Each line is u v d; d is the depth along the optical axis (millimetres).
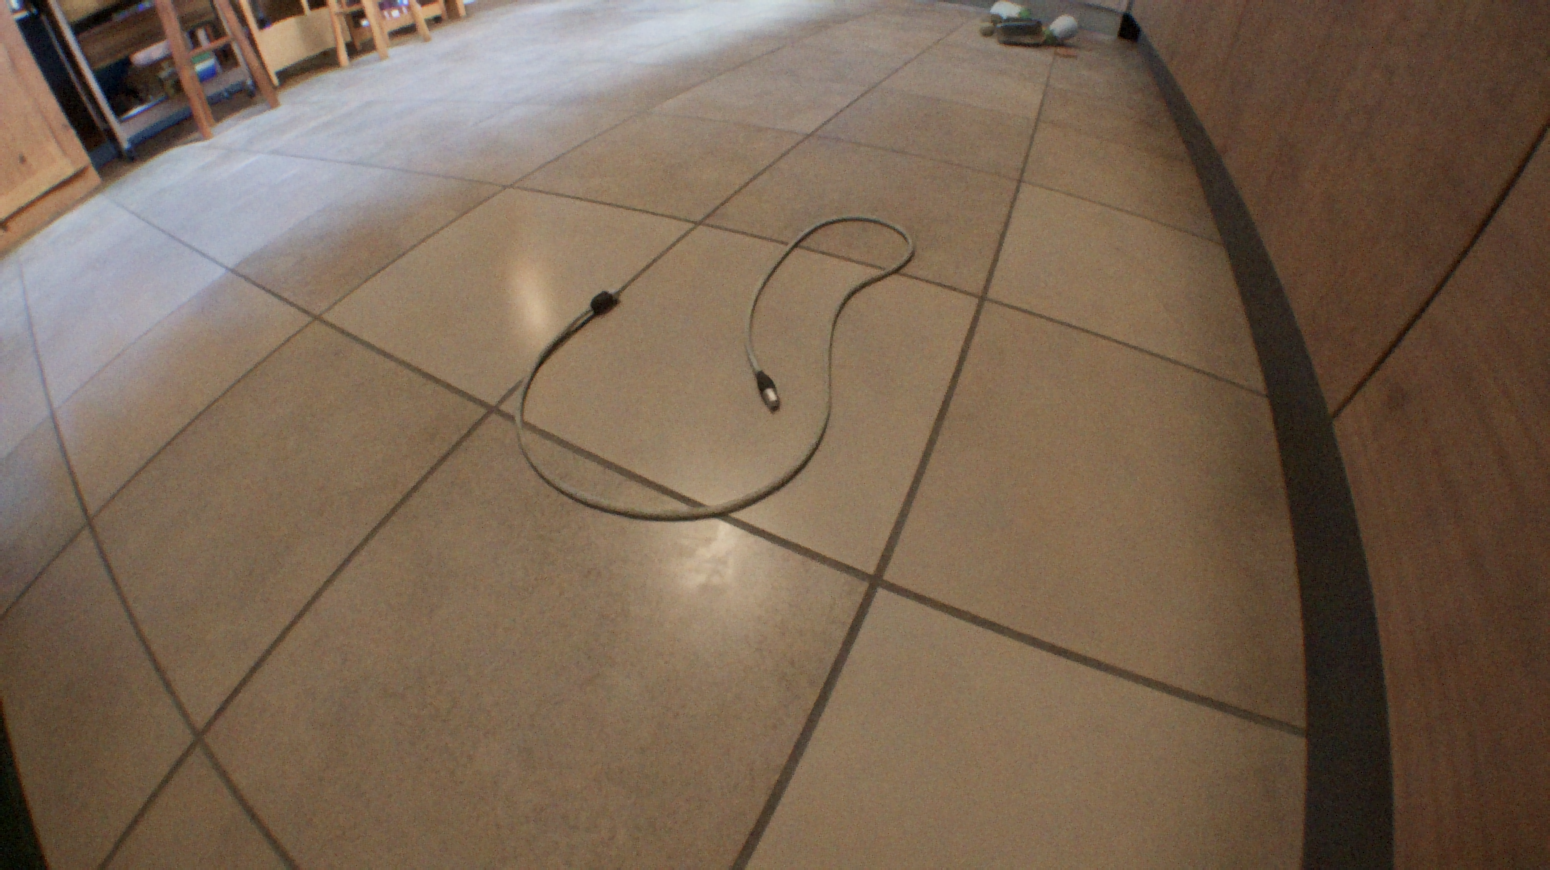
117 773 193
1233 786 208
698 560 316
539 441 377
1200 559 301
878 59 1094
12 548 285
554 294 496
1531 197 114
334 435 382
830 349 437
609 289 498
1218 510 324
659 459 365
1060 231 573
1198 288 506
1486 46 131
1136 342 443
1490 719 92
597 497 345
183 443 375
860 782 232
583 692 262
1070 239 562
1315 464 302
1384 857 131
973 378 413
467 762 234
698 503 343
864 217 574
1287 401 360
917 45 1218
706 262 524
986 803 221
